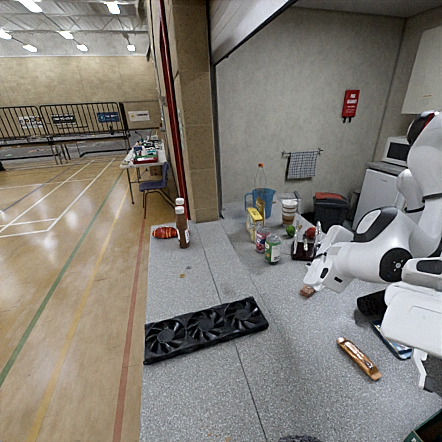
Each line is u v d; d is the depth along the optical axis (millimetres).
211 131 1154
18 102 18442
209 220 1380
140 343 1665
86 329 1783
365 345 637
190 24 939
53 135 7255
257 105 2512
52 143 7499
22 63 17446
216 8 846
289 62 2399
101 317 1888
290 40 2307
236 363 605
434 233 500
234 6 676
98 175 6255
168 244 1161
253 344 653
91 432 1188
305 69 2472
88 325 1817
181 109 1117
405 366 579
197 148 1173
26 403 1313
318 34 2348
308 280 654
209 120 1128
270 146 2764
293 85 2515
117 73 19373
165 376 580
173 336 658
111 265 2536
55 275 2401
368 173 2630
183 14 918
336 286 569
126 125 8420
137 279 2309
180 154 1522
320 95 2643
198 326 686
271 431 471
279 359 611
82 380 1433
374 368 562
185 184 1655
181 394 541
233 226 1315
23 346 1654
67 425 1216
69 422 1229
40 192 5056
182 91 1042
